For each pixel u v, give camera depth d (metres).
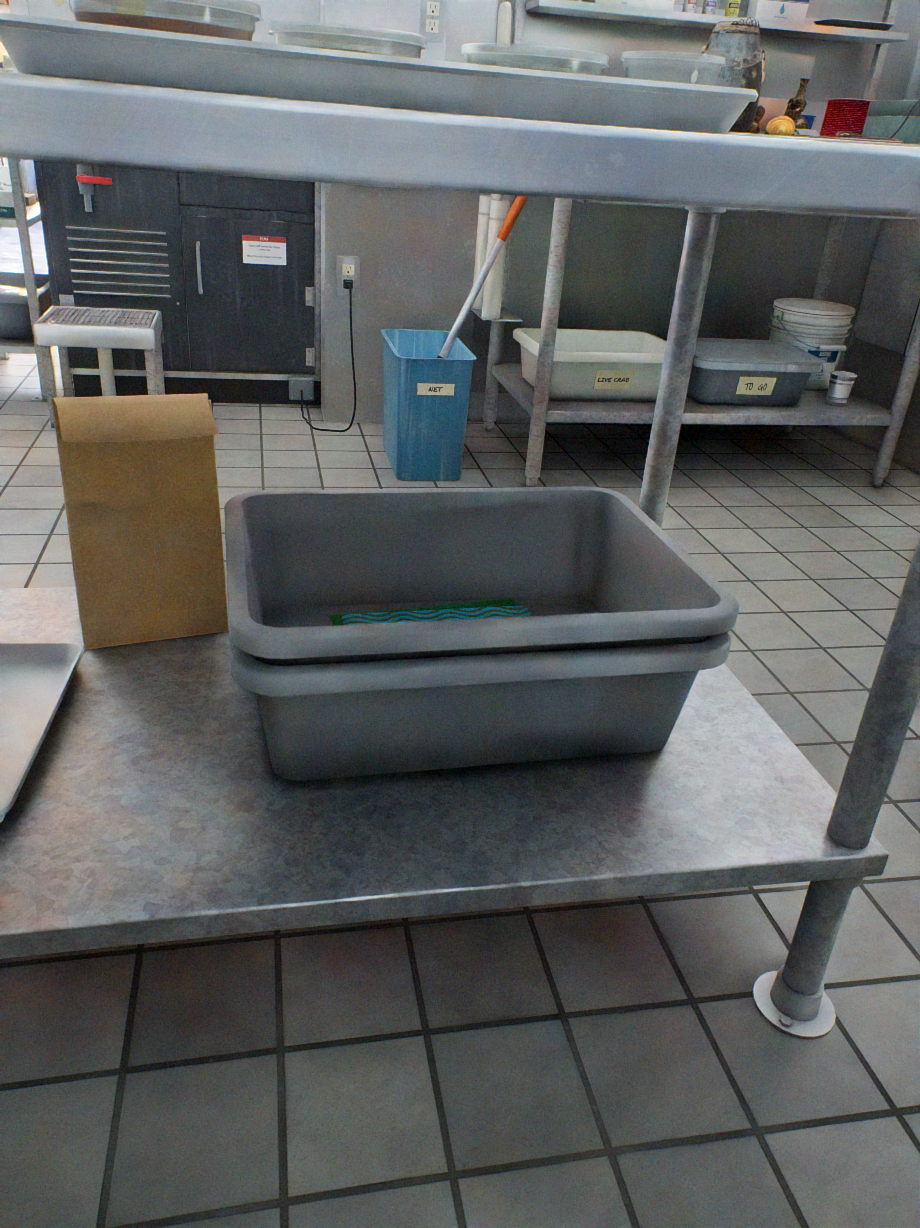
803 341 2.873
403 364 2.434
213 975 1.071
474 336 3.043
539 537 1.282
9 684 1.113
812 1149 0.940
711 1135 0.944
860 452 3.151
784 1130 0.955
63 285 2.866
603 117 0.593
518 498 1.256
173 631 1.238
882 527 2.525
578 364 2.560
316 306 3.031
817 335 2.850
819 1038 1.056
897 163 0.599
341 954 1.110
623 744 1.057
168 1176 0.872
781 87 2.881
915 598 0.841
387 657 0.919
